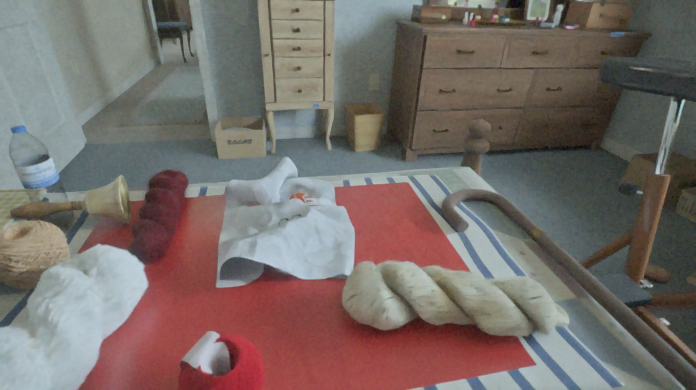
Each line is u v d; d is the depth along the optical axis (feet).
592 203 6.328
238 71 7.561
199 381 1.020
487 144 2.776
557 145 8.134
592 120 7.887
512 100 7.234
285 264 1.631
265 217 1.928
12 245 1.438
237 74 7.588
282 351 1.332
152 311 1.471
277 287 1.611
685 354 2.344
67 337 1.126
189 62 15.966
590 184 6.955
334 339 1.384
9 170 5.350
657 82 2.333
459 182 2.541
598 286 1.572
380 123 7.711
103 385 1.194
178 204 1.924
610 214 6.029
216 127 7.342
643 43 7.461
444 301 1.372
